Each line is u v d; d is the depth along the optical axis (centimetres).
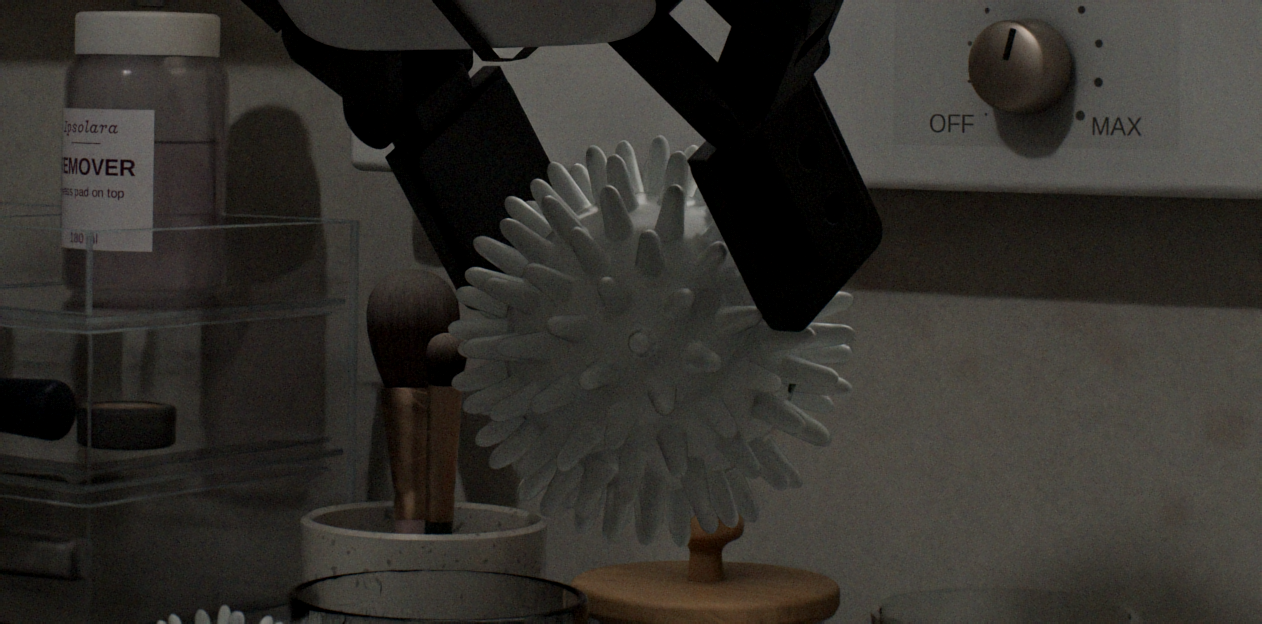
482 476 97.7
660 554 93.5
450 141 57.4
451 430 85.6
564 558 95.6
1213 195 78.4
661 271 53.3
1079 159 80.6
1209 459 82.6
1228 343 82.5
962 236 87.6
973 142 82.5
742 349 53.4
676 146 88.4
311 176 102.5
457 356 85.2
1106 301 84.8
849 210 52.1
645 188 55.6
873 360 89.2
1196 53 78.7
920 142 83.5
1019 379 86.3
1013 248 86.6
